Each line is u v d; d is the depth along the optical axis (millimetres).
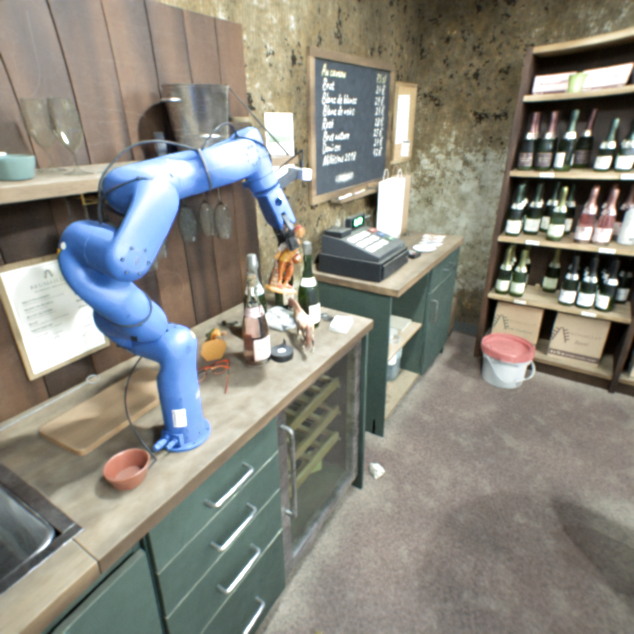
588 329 2778
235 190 1722
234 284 1833
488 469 2189
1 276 1091
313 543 1825
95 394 1274
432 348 2874
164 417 1034
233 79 1601
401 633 1518
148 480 966
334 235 2155
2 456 1053
